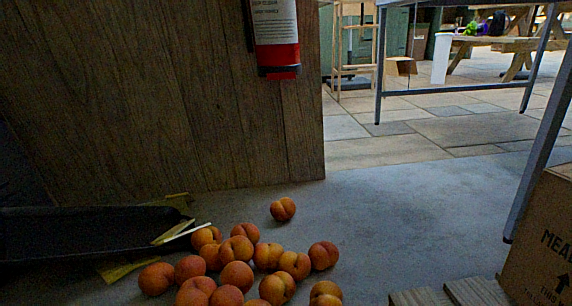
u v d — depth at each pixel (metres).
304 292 0.785
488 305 0.585
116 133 1.103
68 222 0.876
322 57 3.484
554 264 0.490
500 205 1.120
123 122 1.089
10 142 0.868
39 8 0.890
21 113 1.018
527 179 0.814
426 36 5.192
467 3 1.765
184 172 1.225
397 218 1.069
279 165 1.285
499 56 5.640
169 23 0.965
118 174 1.181
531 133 1.810
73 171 1.145
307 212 1.123
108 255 0.796
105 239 0.857
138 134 1.119
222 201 1.218
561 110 0.710
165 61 1.016
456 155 1.556
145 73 1.023
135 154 1.154
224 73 1.067
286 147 1.251
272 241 0.978
